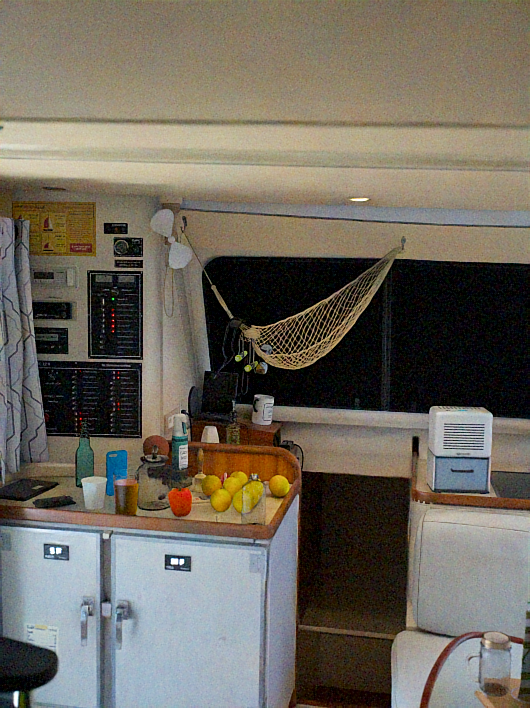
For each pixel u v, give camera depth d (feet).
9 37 2.379
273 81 2.842
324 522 16.235
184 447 10.328
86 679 8.874
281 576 9.234
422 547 9.679
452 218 10.577
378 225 10.753
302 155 5.380
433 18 1.994
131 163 6.544
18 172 7.807
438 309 11.556
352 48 2.326
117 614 8.600
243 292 11.998
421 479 11.359
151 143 5.300
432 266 11.271
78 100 3.397
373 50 2.339
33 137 5.285
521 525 9.473
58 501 9.208
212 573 8.461
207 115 3.672
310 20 2.056
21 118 3.983
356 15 1.995
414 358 11.987
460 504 10.241
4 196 10.018
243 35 2.233
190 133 4.786
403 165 5.302
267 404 12.331
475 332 11.615
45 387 10.434
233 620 8.471
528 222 10.410
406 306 11.618
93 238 10.208
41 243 10.241
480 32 2.104
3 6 2.057
